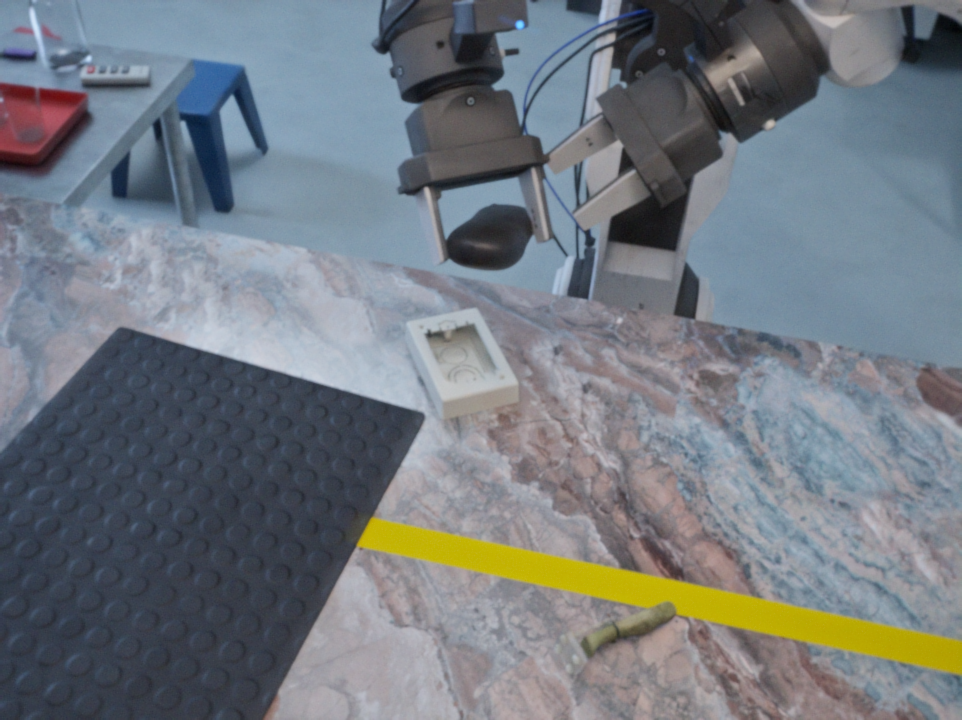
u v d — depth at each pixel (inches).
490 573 35.05
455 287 46.10
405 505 37.03
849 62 31.08
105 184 100.63
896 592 35.23
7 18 125.03
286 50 122.25
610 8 42.67
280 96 114.39
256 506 36.53
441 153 31.76
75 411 39.45
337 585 34.45
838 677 32.78
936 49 130.06
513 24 28.69
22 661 31.78
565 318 44.89
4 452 37.82
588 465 38.79
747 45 30.20
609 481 38.27
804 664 33.06
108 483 36.98
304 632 32.95
